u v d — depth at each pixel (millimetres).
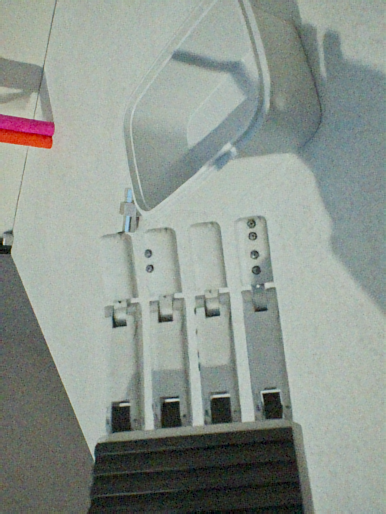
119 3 630
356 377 338
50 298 826
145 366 569
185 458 178
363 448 333
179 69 432
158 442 183
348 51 345
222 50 419
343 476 346
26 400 1166
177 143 494
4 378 1197
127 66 611
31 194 912
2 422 1096
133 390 205
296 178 384
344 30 348
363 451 333
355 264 339
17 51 829
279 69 344
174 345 209
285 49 358
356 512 337
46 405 1173
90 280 695
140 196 452
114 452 183
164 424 198
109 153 650
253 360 202
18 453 1048
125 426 200
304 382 375
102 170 666
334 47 355
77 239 734
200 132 485
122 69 622
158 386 204
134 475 178
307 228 374
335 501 351
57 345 798
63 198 781
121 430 200
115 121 636
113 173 640
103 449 184
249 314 209
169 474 176
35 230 891
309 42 374
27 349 1299
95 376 679
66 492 1013
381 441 322
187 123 500
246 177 405
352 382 340
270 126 342
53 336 813
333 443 353
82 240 719
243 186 421
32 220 906
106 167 657
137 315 218
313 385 368
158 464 178
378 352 324
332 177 356
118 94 630
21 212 961
